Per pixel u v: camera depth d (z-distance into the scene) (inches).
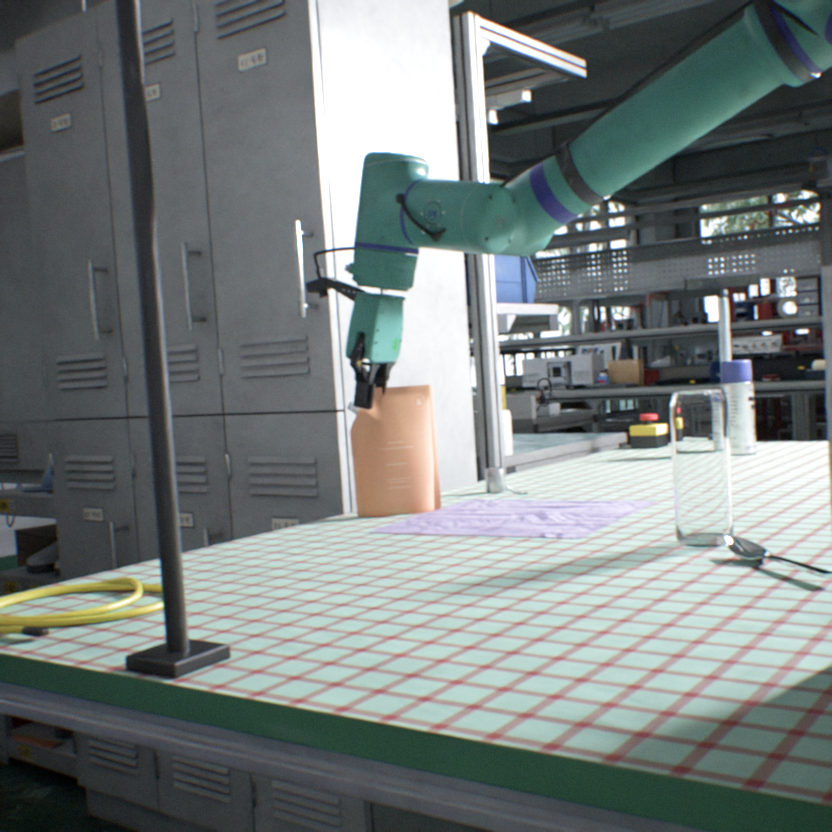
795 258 237.22
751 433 84.51
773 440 353.02
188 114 78.77
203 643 33.47
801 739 23.45
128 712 32.73
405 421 63.07
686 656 30.33
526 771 23.95
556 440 101.73
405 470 62.79
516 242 60.73
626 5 188.90
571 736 24.53
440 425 81.74
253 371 76.79
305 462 74.17
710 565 42.79
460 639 33.77
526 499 66.44
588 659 30.65
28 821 95.30
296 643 34.56
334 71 72.43
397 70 78.11
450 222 56.04
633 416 459.74
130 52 31.52
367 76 75.29
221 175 77.16
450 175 83.38
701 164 476.13
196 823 86.59
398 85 78.18
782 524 51.38
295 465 75.05
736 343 344.23
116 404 87.08
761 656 29.87
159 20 79.85
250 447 77.73
